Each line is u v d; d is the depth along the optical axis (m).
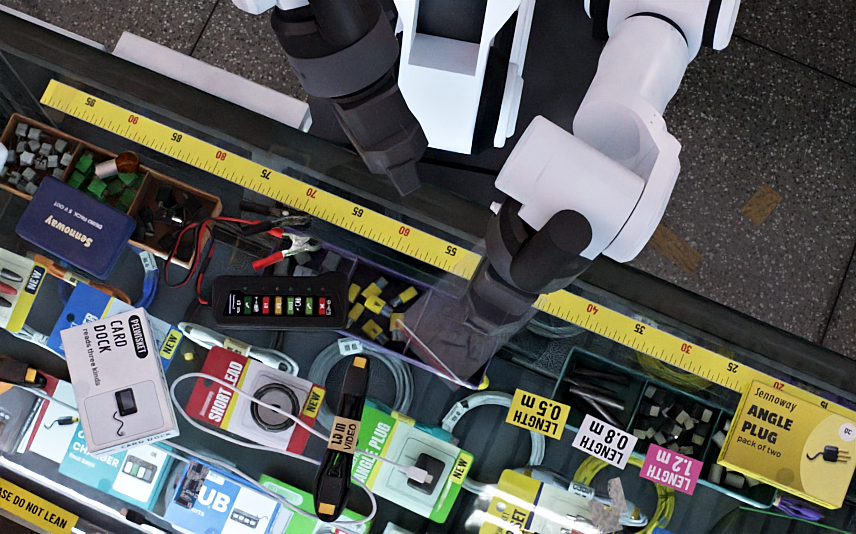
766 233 2.373
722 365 1.358
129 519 1.309
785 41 2.453
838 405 1.351
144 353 1.315
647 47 1.153
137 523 1.309
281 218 1.359
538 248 1.039
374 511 1.319
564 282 1.146
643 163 1.101
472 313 1.209
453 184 2.183
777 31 2.457
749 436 1.311
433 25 1.710
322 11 1.054
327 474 1.313
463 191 2.181
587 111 1.117
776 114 2.422
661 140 1.091
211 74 1.425
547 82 2.246
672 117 2.416
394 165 1.162
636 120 1.102
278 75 2.420
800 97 2.430
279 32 1.107
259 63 2.424
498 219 1.137
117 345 1.318
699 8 1.178
